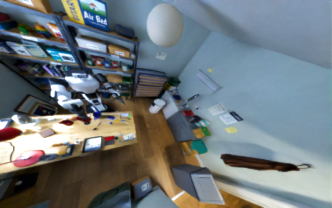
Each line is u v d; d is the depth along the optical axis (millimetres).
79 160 1328
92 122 1145
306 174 789
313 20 305
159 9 523
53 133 923
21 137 836
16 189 993
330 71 668
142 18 1113
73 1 773
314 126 739
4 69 1055
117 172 1377
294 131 827
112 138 1082
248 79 1094
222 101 1393
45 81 1379
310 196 779
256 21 489
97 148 970
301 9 285
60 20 817
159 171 1572
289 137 855
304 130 781
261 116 1016
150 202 1066
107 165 1395
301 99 783
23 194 987
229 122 1324
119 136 1137
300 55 673
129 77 1922
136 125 2051
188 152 1775
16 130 634
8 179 998
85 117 781
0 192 889
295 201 851
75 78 932
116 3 951
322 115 706
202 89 1713
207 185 1062
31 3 720
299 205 799
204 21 1048
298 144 814
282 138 893
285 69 846
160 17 534
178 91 2420
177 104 1980
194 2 636
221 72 1374
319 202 744
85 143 962
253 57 1039
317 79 713
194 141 1735
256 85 1034
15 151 765
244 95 1141
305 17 308
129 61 1617
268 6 339
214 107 1519
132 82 1900
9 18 850
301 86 778
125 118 1336
